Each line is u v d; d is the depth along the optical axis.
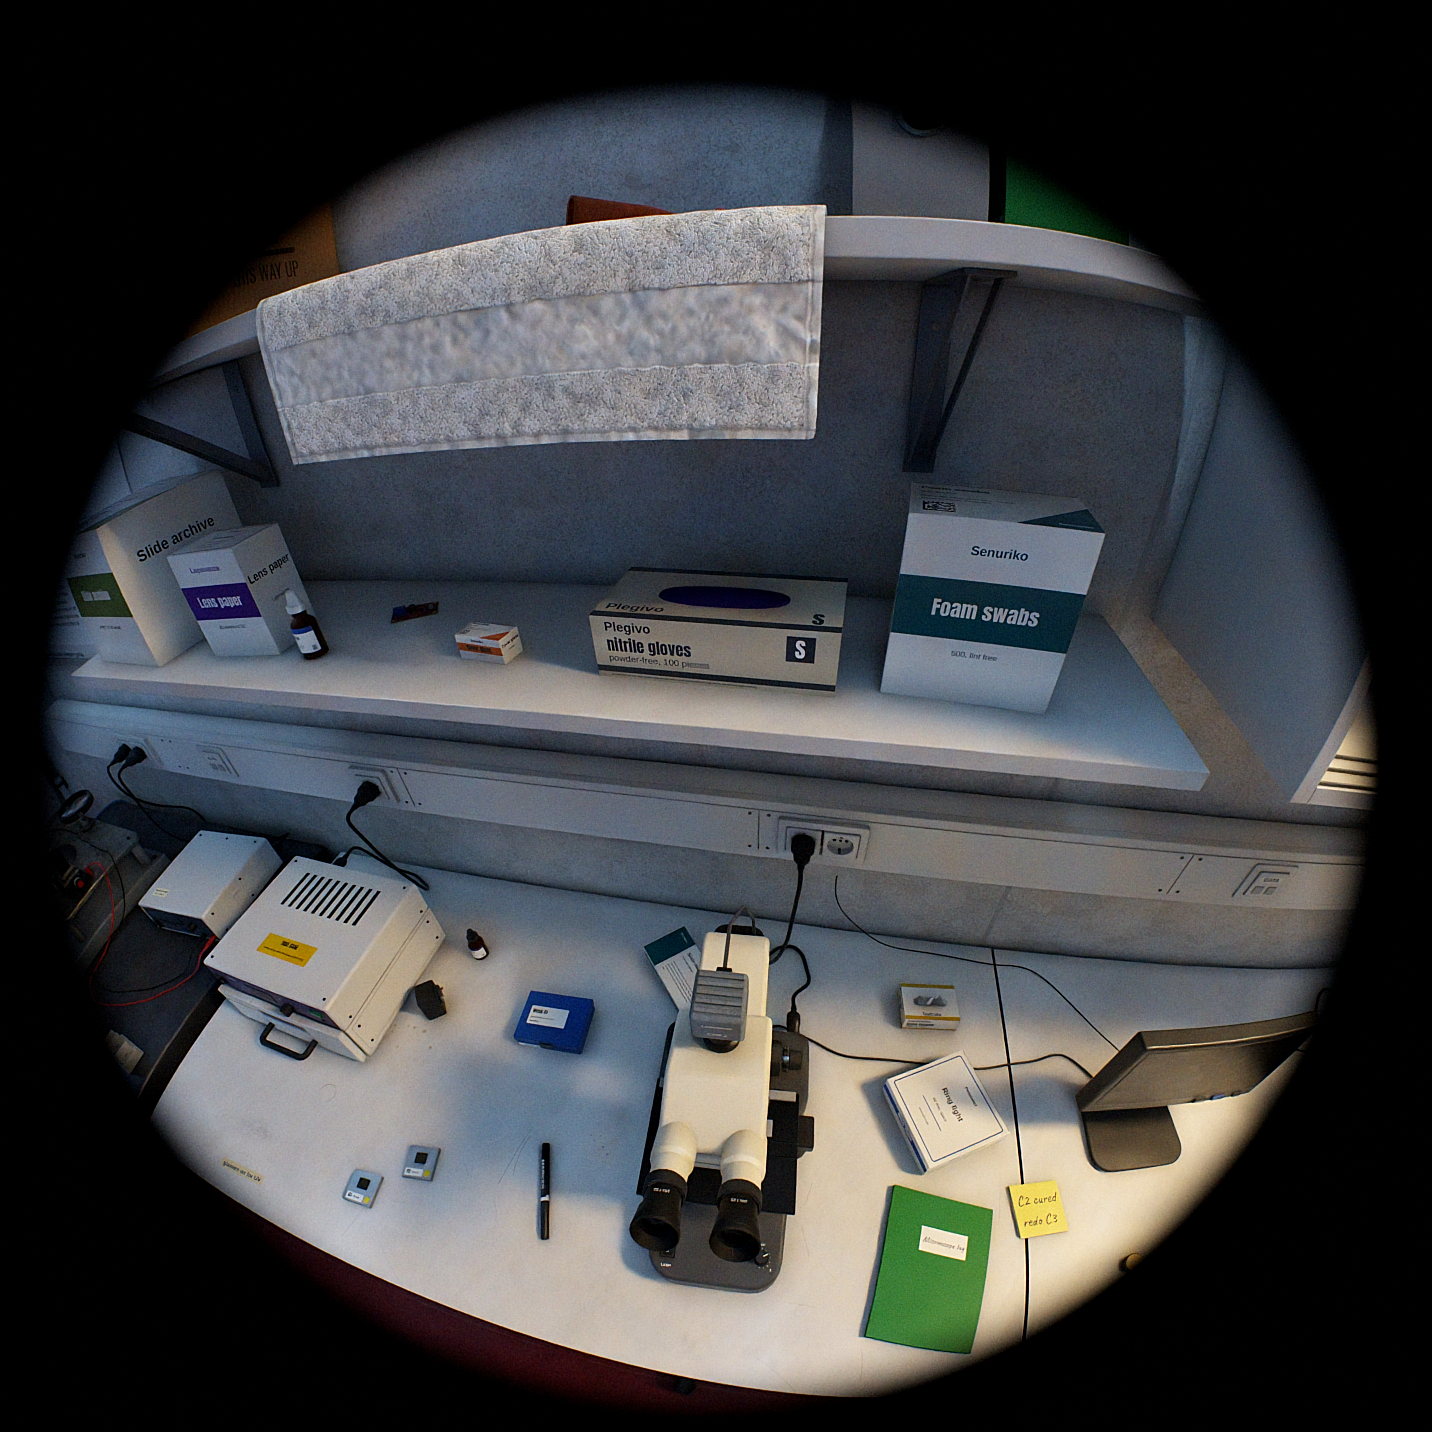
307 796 1.268
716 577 0.617
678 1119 0.538
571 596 0.760
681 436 0.363
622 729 0.544
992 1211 0.749
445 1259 0.732
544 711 0.552
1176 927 0.983
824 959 1.110
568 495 0.723
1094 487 0.593
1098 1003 0.997
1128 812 0.831
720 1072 0.556
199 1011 1.019
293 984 0.895
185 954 1.103
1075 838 0.810
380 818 1.255
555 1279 0.718
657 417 0.358
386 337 0.351
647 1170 0.668
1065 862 0.840
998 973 1.064
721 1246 0.437
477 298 0.330
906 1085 0.868
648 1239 0.444
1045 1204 0.749
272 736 1.080
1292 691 0.415
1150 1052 0.618
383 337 0.352
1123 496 0.591
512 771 0.967
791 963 1.107
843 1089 0.919
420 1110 0.906
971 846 0.857
